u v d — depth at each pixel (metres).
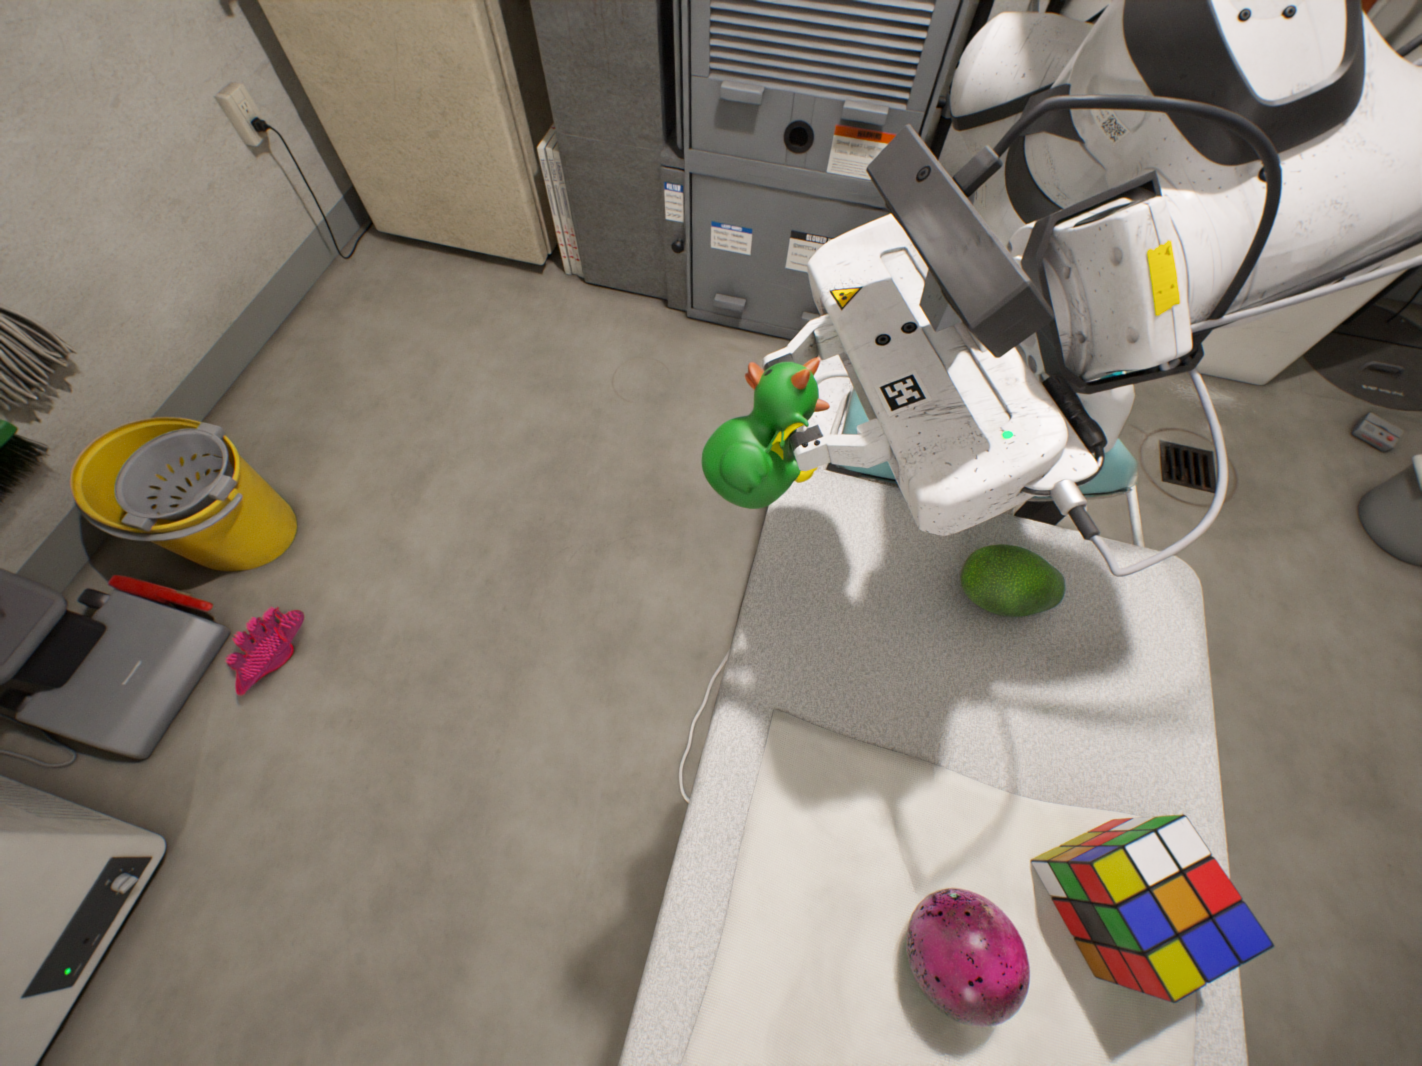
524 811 1.236
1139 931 0.337
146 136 1.391
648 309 1.879
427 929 1.144
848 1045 0.372
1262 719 1.318
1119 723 0.460
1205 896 0.345
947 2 1.054
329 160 1.876
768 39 1.177
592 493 1.578
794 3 1.118
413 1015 1.085
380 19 1.395
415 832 1.219
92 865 1.037
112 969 1.116
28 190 1.218
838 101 1.233
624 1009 1.089
